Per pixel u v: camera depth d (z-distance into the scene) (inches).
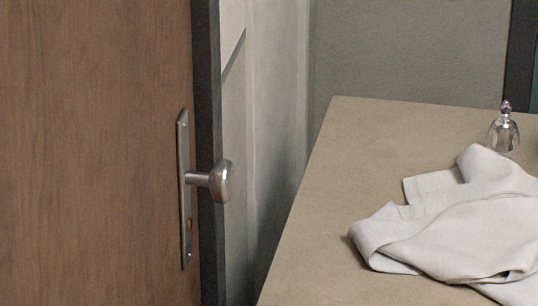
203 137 66.77
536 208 72.32
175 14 60.27
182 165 63.51
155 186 59.71
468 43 99.98
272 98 86.52
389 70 102.43
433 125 82.84
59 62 45.10
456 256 68.50
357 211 74.25
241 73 74.55
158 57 58.03
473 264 67.89
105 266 53.02
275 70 86.62
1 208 41.05
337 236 72.08
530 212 72.00
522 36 98.33
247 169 79.00
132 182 55.80
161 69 58.74
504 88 101.29
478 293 67.56
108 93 51.12
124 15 52.23
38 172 44.09
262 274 89.43
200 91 65.44
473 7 98.43
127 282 56.57
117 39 51.61
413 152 79.94
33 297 44.81
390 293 67.57
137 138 55.91
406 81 102.62
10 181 41.59
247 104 76.72
